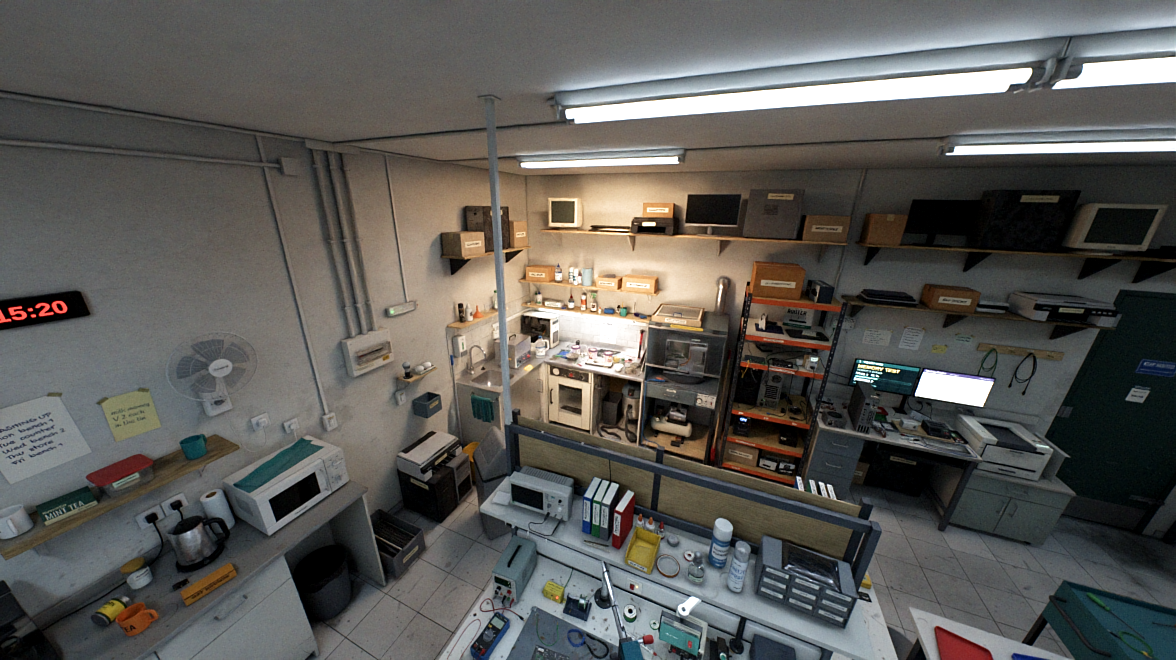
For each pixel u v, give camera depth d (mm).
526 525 1507
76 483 1486
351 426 2643
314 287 2267
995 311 2826
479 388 3487
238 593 1670
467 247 3169
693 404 3572
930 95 904
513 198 4114
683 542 1440
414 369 3061
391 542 2736
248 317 1969
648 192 3779
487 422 3586
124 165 1488
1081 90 1046
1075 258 2680
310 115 1526
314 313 2290
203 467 1872
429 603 2422
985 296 2955
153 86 1150
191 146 1665
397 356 2937
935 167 2846
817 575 1158
